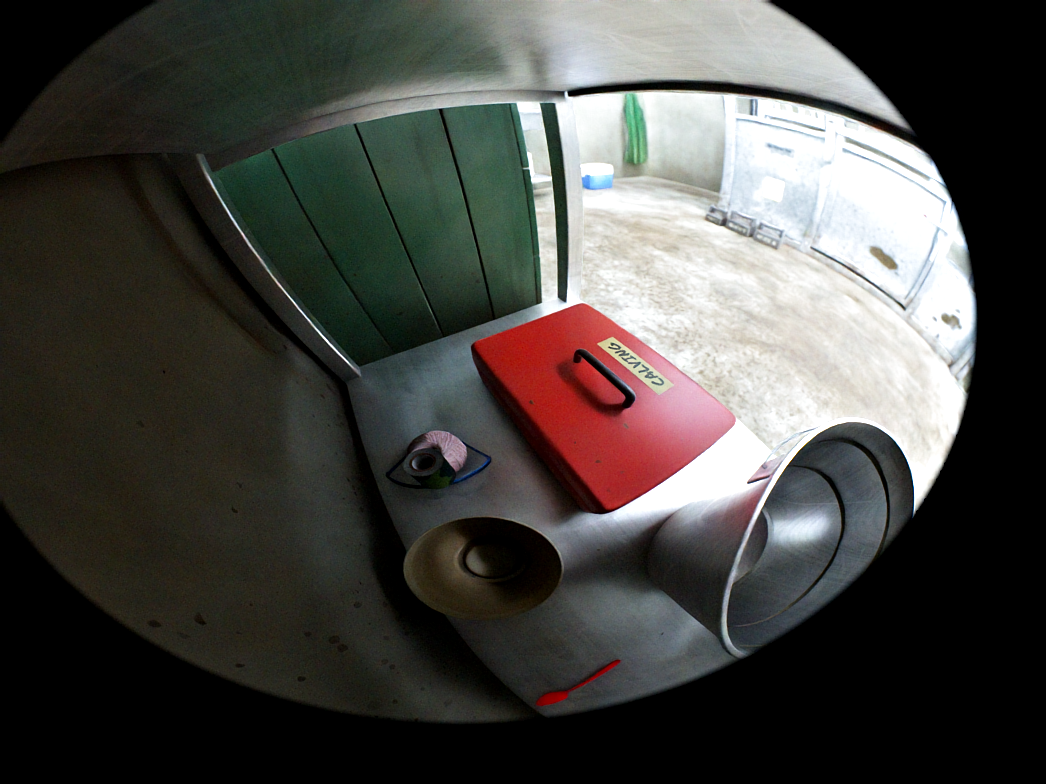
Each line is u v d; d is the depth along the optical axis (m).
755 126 0.713
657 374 0.323
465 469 0.387
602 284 1.004
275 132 0.228
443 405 0.494
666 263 1.050
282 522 0.172
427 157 0.416
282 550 0.140
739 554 0.064
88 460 0.054
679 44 0.054
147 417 0.119
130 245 0.150
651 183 2.248
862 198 0.375
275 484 0.208
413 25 0.059
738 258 0.995
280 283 0.389
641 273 1.020
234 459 0.182
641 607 0.134
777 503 0.165
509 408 0.383
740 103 0.971
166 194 0.209
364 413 0.504
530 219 0.582
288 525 0.175
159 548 0.052
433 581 0.205
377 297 0.586
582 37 0.075
